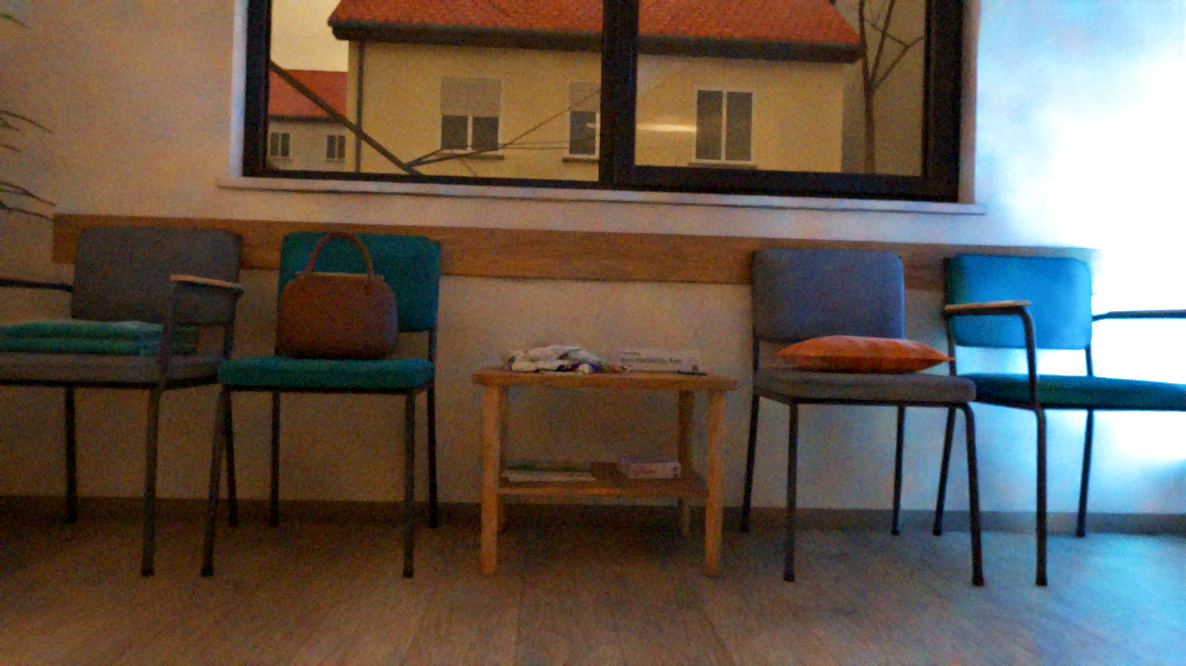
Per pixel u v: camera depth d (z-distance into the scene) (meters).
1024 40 2.466
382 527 2.286
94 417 2.314
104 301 2.203
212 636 1.442
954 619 1.638
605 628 1.534
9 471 2.301
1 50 2.306
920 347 1.972
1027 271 2.361
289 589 1.715
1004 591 1.838
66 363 1.783
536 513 2.376
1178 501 2.484
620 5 2.474
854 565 2.022
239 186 2.316
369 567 1.892
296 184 2.323
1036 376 1.930
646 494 1.875
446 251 2.354
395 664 1.341
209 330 2.332
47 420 2.307
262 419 2.339
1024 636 1.552
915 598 1.769
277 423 2.229
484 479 1.852
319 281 1.984
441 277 2.368
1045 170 2.467
